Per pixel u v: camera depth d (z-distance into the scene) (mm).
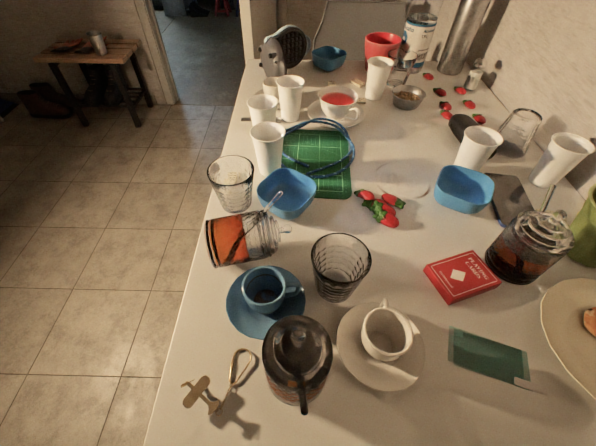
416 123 803
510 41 848
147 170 1787
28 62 2069
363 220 582
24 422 974
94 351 1118
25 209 1579
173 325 1184
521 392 392
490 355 422
